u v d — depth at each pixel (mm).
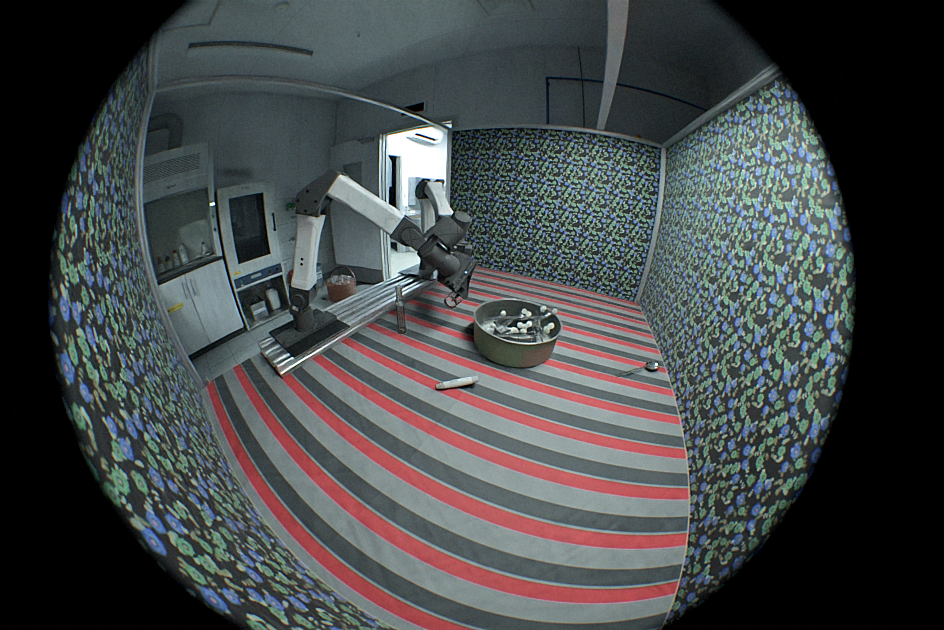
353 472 297
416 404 458
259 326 2018
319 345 572
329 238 3212
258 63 835
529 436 382
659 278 723
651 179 718
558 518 219
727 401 192
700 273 409
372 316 754
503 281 1137
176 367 240
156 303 232
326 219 3064
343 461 313
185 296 1183
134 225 134
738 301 230
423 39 1180
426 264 1071
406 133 3844
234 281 1645
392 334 695
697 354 359
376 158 2402
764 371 116
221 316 1572
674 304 556
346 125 2493
